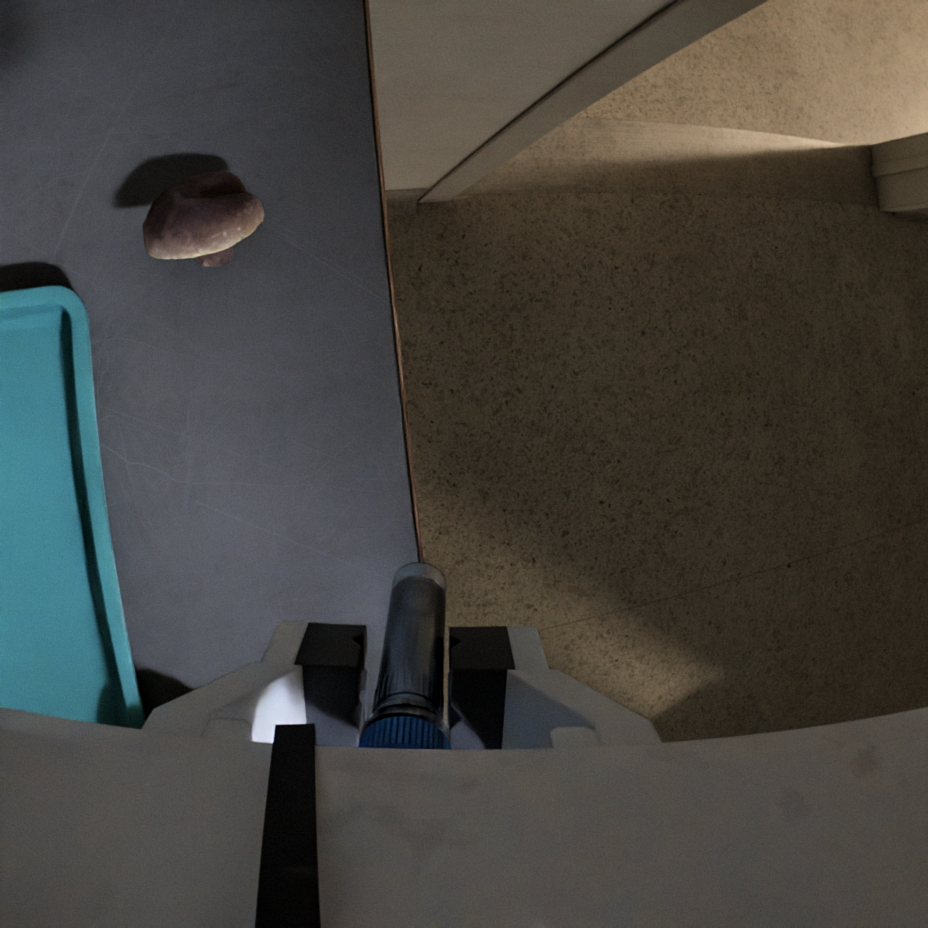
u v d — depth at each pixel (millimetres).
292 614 351
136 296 310
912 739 65
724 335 1444
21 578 307
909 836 51
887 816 54
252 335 328
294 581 349
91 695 323
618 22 490
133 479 321
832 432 1570
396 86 617
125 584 325
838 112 1473
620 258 1353
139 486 322
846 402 1572
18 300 276
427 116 726
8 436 297
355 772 64
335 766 65
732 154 1396
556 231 1309
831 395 1555
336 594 356
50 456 305
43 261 294
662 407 1422
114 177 299
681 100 1348
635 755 69
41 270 295
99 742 64
